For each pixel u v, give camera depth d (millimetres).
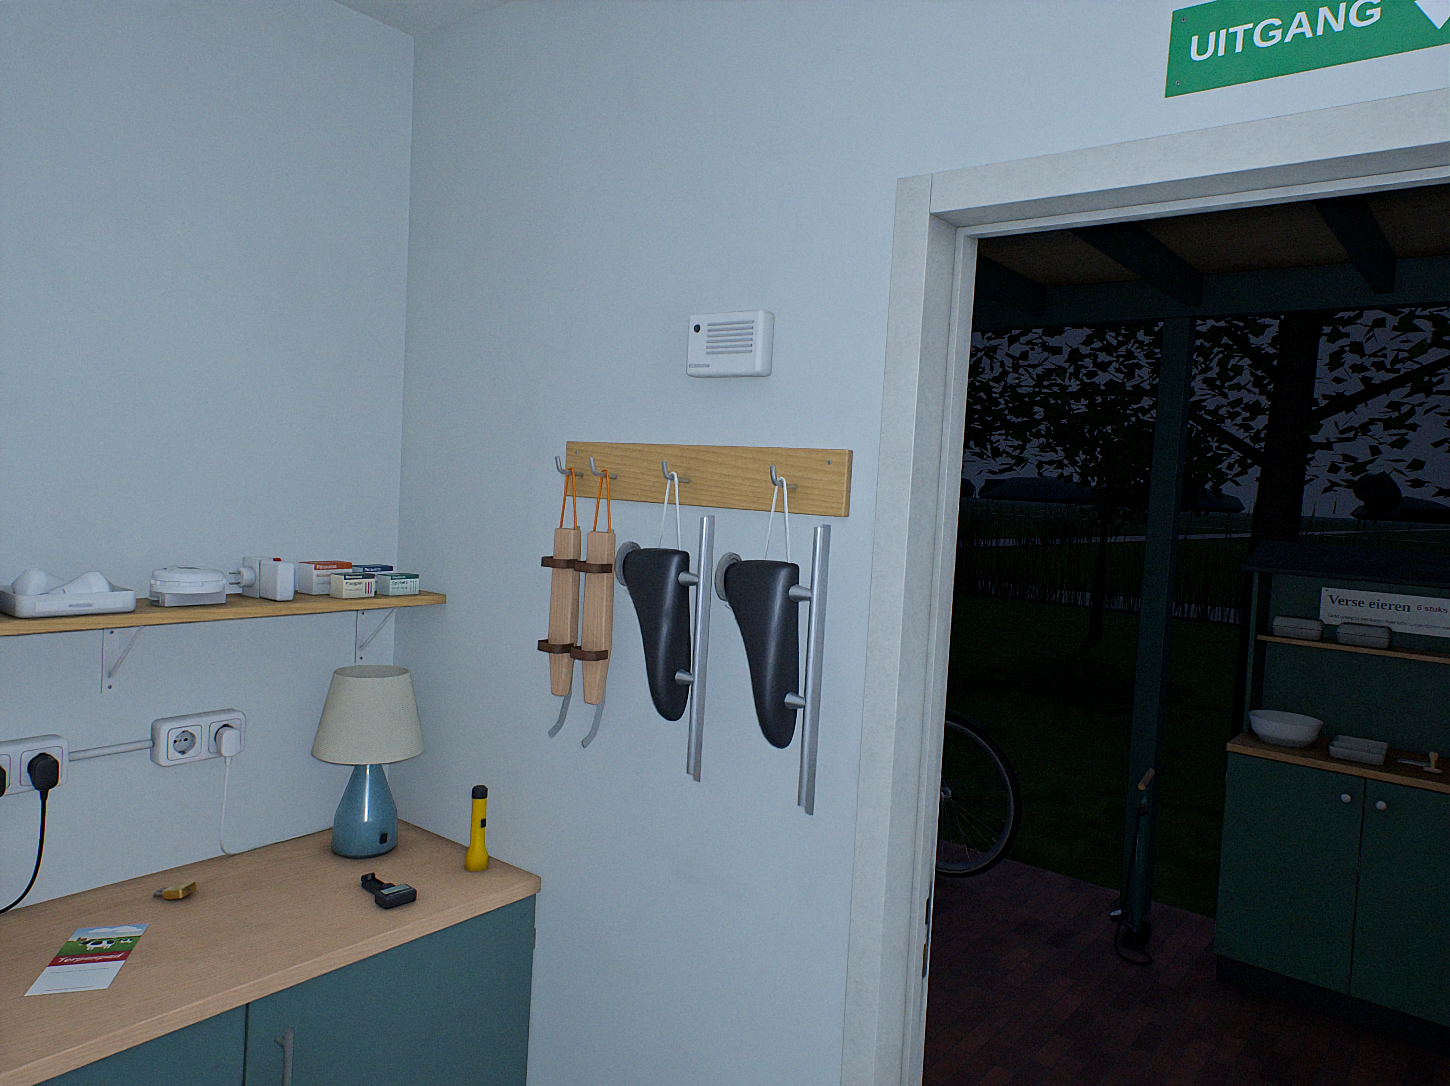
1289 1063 3150
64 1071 1318
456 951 1802
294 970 1552
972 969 3617
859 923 1504
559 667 1821
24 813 1705
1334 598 3721
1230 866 3558
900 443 1455
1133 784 4189
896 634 1462
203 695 1914
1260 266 3843
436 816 2135
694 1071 1708
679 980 1727
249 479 1949
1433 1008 3218
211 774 1938
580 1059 1875
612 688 1819
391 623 2216
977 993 3447
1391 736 3627
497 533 2009
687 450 1683
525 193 1949
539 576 1935
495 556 2013
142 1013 1407
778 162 1588
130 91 1746
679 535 1647
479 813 1943
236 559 1942
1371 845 3307
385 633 2206
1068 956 3768
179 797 1896
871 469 1491
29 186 1644
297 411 2013
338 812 1992
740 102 1633
